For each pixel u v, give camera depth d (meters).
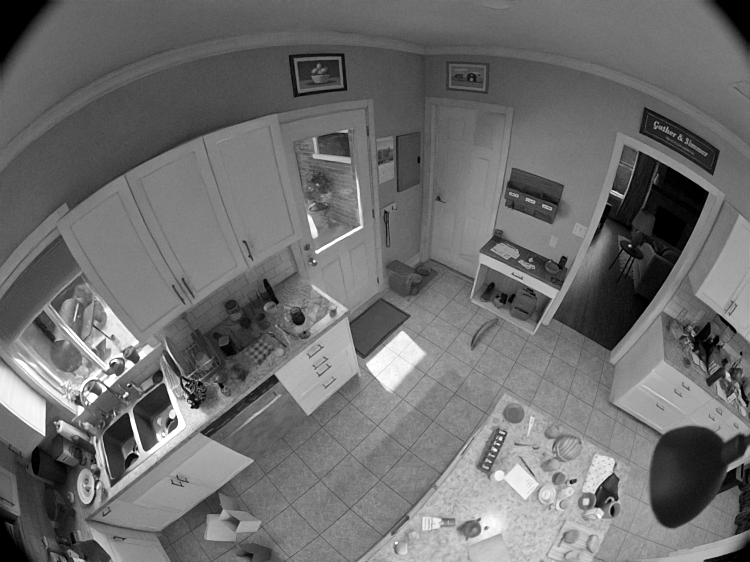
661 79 0.502
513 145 1.849
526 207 2.096
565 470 0.847
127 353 1.099
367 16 0.853
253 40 0.847
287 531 1.300
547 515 0.708
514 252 2.283
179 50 0.599
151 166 0.698
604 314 2.629
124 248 0.747
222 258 1.184
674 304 1.328
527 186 1.973
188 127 0.927
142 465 0.840
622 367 1.885
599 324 2.525
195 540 1.071
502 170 2.054
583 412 1.806
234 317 1.599
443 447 1.802
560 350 2.346
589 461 0.841
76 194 0.585
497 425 1.088
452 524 0.744
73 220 0.493
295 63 1.128
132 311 0.869
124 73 0.467
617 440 1.503
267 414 1.522
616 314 2.604
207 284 1.171
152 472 0.875
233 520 1.224
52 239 0.538
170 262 0.955
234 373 1.285
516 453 0.968
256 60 0.962
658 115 0.787
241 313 1.637
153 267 0.897
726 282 0.693
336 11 0.737
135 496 0.771
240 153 0.995
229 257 1.214
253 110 1.148
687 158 0.764
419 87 1.971
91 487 0.578
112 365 1.053
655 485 0.208
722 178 0.562
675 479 0.170
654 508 0.178
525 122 1.645
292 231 1.459
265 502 1.460
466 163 2.393
